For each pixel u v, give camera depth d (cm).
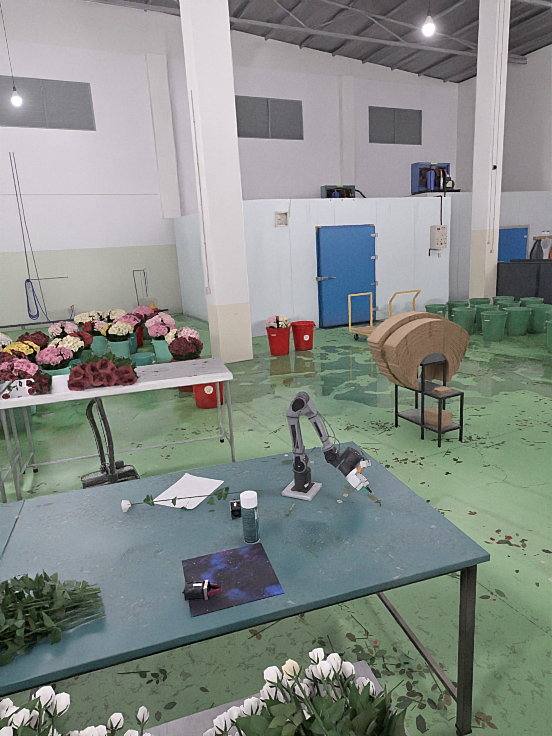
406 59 1645.0
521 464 403.5
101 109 1351.5
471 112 1817.4
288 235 1045.8
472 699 202.3
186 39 730.9
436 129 1847.2
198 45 710.4
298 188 1647.6
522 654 222.4
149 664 228.3
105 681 220.8
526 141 1639.7
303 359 817.7
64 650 138.3
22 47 1250.2
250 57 1500.6
